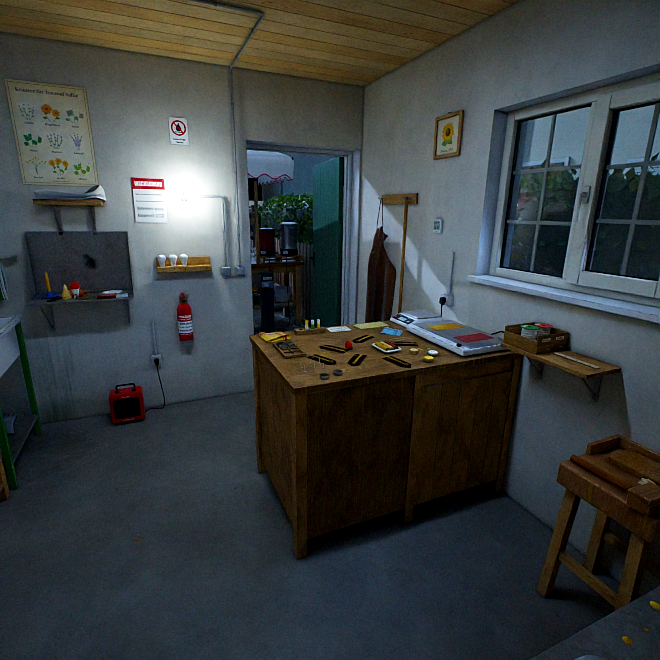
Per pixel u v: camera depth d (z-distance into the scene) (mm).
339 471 1839
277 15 2128
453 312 2591
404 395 1878
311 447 1744
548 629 1571
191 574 1783
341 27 2256
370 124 3282
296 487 1761
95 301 2666
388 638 1528
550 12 1810
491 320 2305
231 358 3452
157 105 2780
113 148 2742
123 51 2631
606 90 1718
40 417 2983
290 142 3192
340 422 1772
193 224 3063
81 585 1723
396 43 2458
